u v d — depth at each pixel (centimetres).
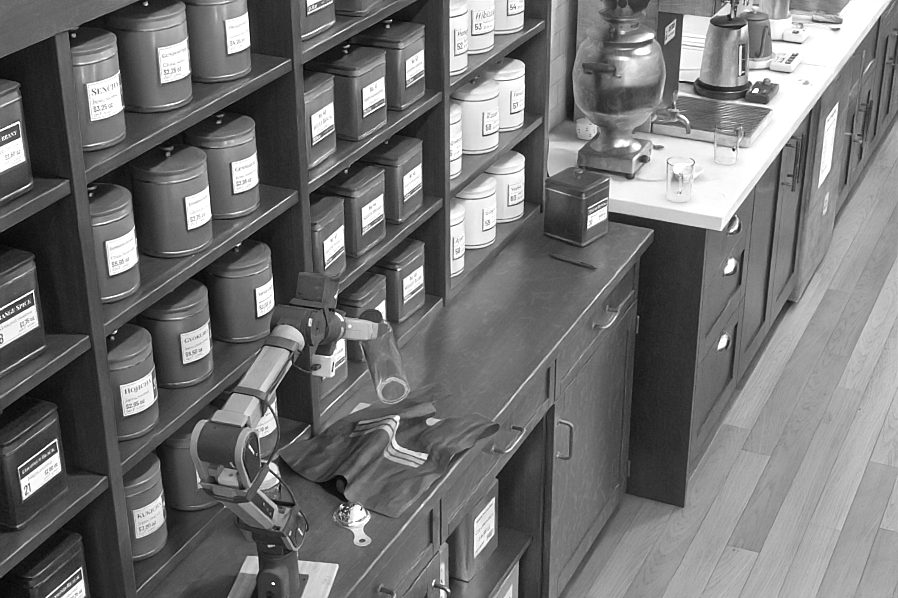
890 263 565.5
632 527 412.8
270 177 266.3
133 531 244.8
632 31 388.9
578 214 361.3
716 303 413.5
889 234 589.4
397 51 296.2
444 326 328.0
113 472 227.2
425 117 318.0
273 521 230.4
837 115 528.9
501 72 354.2
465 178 334.3
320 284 237.6
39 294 207.9
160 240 237.8
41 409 214.7
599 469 383.5
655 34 391.9
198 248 240.4
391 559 267.2
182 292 248.3
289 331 229.5
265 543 237.1
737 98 459.2
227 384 254.7
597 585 389.7
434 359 314.6
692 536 409.0
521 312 334.0
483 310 334.9
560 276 350.6
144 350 231.9
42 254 213.4
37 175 206.3
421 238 331.3
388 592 262.2
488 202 354.6
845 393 478.2
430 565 283.9
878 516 417.3
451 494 288.7
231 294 260.2
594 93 391.0
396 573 270.6
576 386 349.1
